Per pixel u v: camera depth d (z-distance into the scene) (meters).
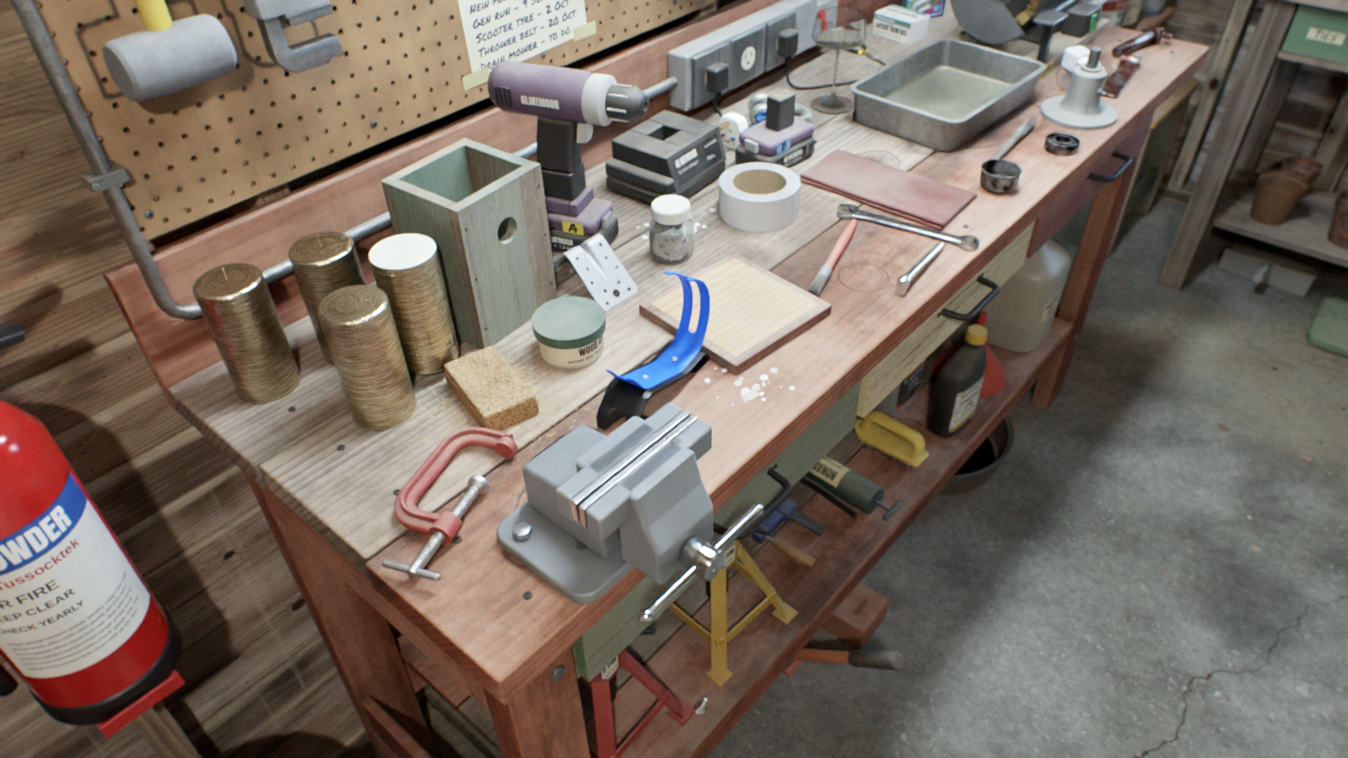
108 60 0.844
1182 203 3.083
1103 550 1.986
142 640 1.013
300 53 0.953
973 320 2.085
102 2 0.849
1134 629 1.834
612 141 1.351
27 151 0.959
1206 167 2.485
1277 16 2.208
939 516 2.068
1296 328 2.563
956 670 1.772
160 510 1.255
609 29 1.352
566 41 1.299
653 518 0.763
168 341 1.040
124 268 0.976
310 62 0.965
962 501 2.101
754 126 1.425
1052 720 1.690
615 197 1.375
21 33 0.916
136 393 1.159
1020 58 1.597
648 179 1.319
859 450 1.852
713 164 1.382
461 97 1.202
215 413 1.023
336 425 1.004
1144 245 2.900
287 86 1.017
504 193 1.022
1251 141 2.784
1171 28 2.925
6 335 0.831
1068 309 2.134
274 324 0.999
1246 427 2.267
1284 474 2.145
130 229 0.935
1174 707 1.705
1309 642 1.804
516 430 0.993
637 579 0.876
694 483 0.793
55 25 0.829
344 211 1.143
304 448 0.978
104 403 1.137
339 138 1.092
